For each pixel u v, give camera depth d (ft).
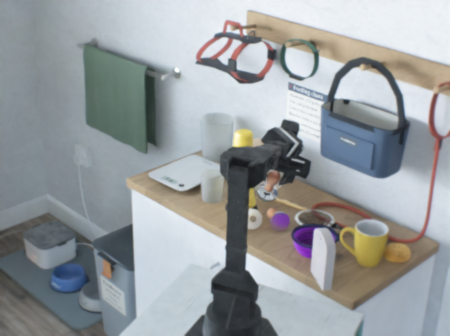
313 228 7.050
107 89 9.911
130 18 9.628
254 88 8.374
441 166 6.894
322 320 5.882
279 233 7.188
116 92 9.785
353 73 7.320
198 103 9.145
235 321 5.422
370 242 6.515
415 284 7.057
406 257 6.731
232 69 7.595
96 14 10.146
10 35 11.221
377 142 6.734
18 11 11.181
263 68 8.004
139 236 8.374
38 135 12.177
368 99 7.281
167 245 8.025
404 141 6.871
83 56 10.074
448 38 6.456
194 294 6.166
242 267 5.300
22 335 9.830
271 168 5.156
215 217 7.440
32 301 10.505
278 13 7.793
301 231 7.019
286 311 5.981
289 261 6.756
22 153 12.072
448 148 6.783
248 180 5.022
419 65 6.682
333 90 7.184
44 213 12.719
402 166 7.219
